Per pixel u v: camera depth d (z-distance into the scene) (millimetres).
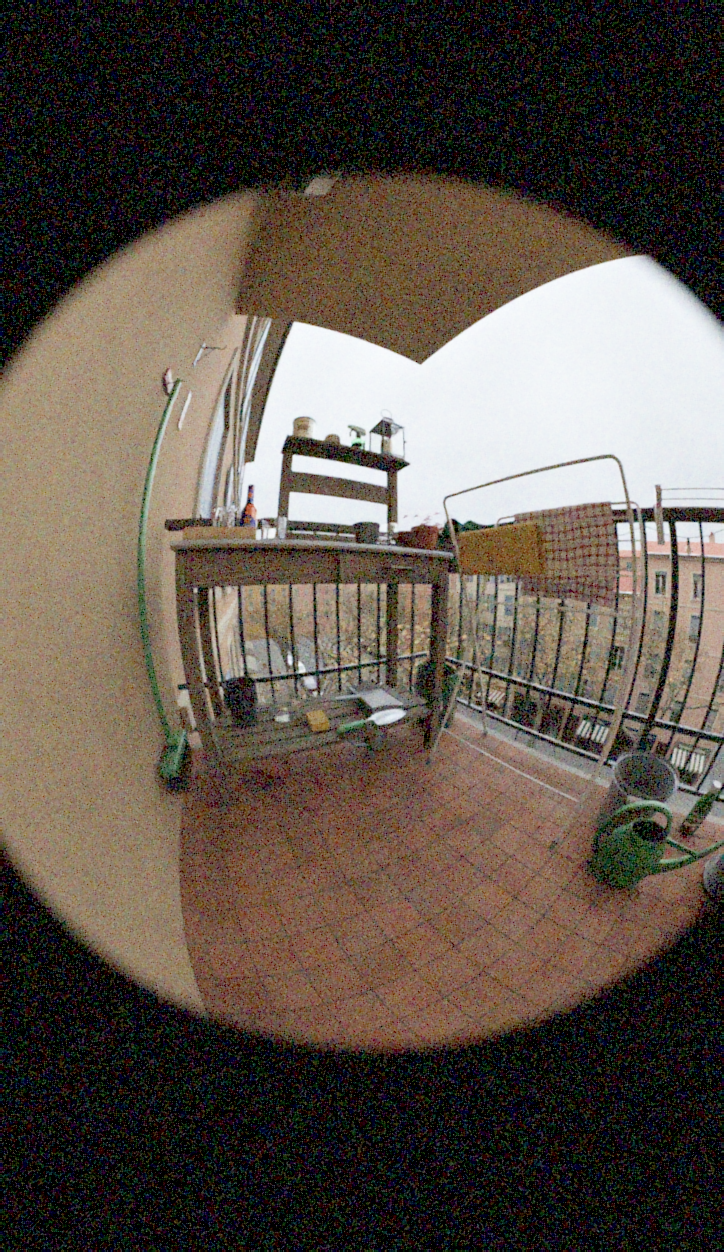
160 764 493
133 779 316
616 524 579
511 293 483
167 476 689
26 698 87
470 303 654
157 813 350
